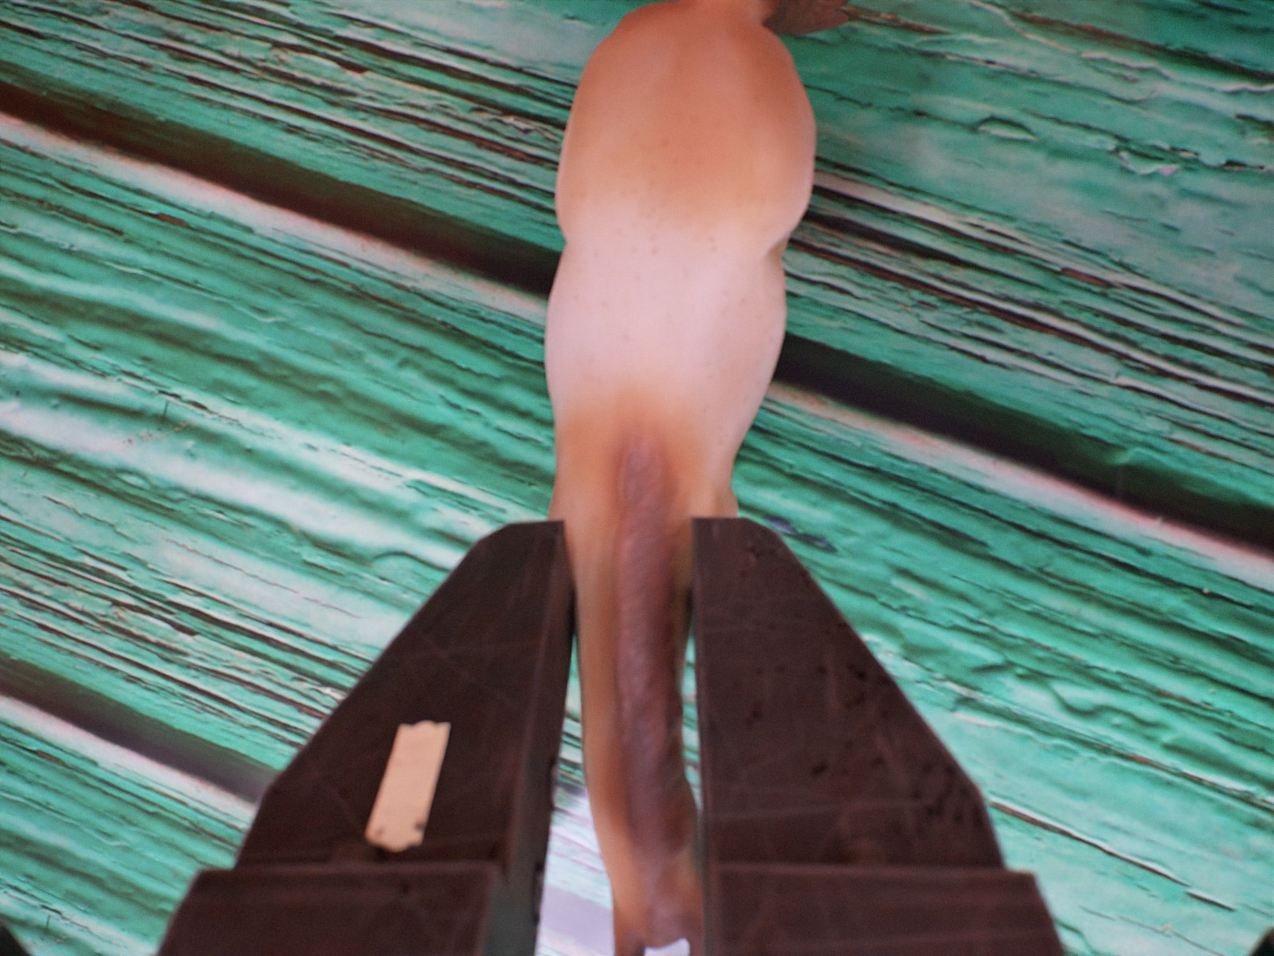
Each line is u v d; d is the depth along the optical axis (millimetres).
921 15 267
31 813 332
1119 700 274
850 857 94
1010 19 263
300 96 296
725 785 108
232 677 316
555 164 286
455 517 300
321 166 296
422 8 288
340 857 97
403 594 304
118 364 312
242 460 309
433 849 103
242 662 315
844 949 84
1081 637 275
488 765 113
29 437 320
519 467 295
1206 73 257
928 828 102
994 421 273
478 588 143
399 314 297
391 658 131
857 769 109
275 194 299
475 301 293
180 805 323
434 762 114
